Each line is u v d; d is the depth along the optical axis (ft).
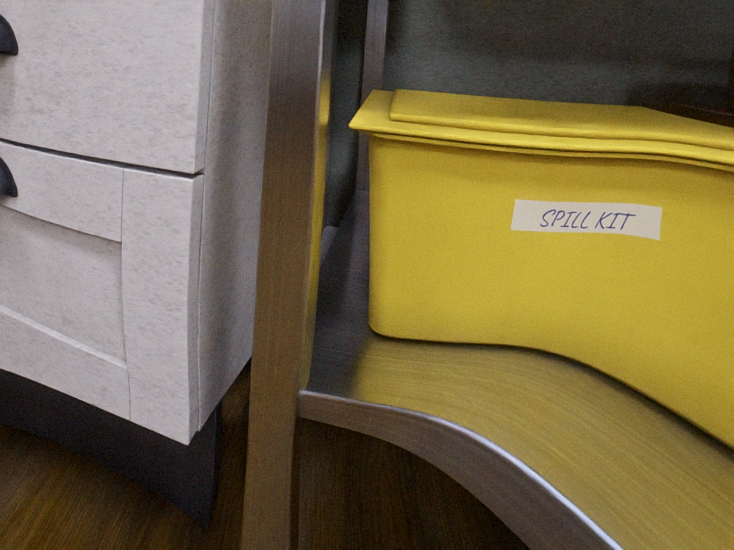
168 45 1.076
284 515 0.932
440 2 2.643
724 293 0.982
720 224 0.967
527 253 1.091
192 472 1.262
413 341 1.197
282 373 0.931
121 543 1.246
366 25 2.517
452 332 1.158
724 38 2.171
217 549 1.224
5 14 1.238
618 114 1.378
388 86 2.738
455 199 1.135
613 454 0.916
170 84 1.075
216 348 1.246
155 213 1.090
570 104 1.650
